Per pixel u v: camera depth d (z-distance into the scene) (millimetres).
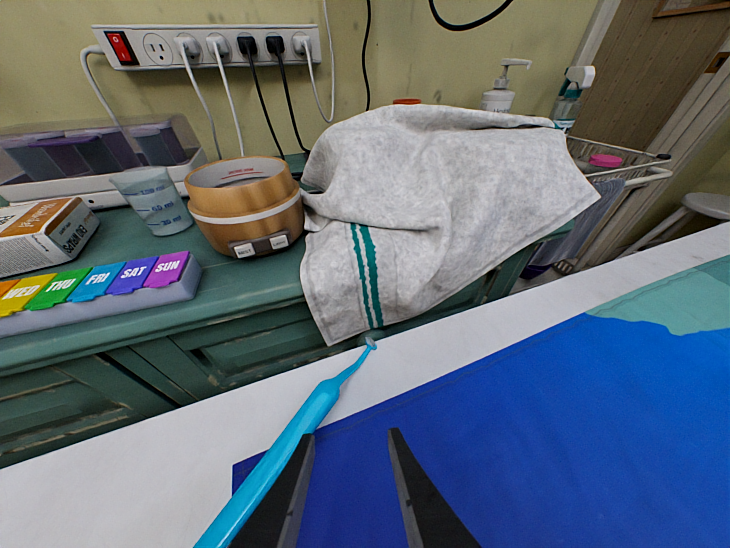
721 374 182
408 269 227
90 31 369
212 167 256
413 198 253
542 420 163
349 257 223
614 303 237
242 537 54
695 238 315
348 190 242
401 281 232
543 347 203
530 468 144
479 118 267
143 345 230
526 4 517
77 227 275
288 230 238
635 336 209
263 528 55
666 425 158
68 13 353
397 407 171
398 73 525
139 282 190
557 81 647
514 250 266
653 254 293
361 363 195
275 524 56
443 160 265
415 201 249
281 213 230
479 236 248
